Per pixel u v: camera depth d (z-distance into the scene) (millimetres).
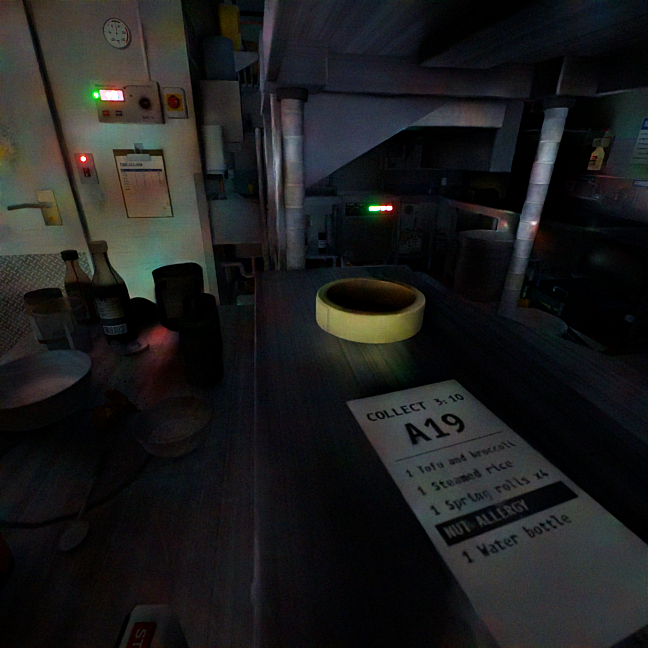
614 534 133
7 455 510
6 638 313
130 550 389
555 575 120
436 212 4062
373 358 250
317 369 237
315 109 449
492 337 280
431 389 215
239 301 2529
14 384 618
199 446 529
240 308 1006
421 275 1045
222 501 445
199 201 1828
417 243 4384
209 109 1843
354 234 3988
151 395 640
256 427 187
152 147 1695
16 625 322
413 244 4388
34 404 516
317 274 426
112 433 552
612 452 171
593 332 2401
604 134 2663
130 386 665
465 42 286
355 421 191
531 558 125
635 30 302
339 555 127
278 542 131
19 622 325
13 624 323
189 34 1628
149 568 372
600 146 2667
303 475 158
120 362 742
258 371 234
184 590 353
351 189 4373
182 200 1817
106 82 1525
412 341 273
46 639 314
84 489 459
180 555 385
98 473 476
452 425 188
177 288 817
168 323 830
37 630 320
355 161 4242
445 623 108
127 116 1590
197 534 406
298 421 191
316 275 423
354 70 398
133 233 1845
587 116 2850
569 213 2933
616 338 2288
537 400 208
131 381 680
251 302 2556
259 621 109
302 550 128
